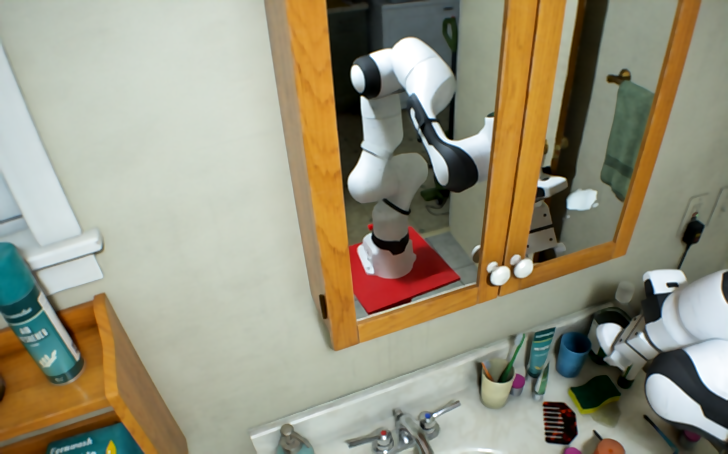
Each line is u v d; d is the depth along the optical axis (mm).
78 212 606
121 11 485
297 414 1051
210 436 991
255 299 822
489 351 1171
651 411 1150
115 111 550
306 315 891
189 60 551
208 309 794
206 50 552
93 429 831
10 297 523
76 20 470
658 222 1160
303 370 980
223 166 655
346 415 1095
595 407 1137
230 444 1033
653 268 1286
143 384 764
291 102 555
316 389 1033
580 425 1130
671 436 1100
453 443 1105
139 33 508
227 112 611
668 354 624
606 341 900
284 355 932
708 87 932
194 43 541
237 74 586
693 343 688
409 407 1168
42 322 568
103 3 472
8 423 585
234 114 616
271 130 651
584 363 1258
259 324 859
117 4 479
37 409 602
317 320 910
